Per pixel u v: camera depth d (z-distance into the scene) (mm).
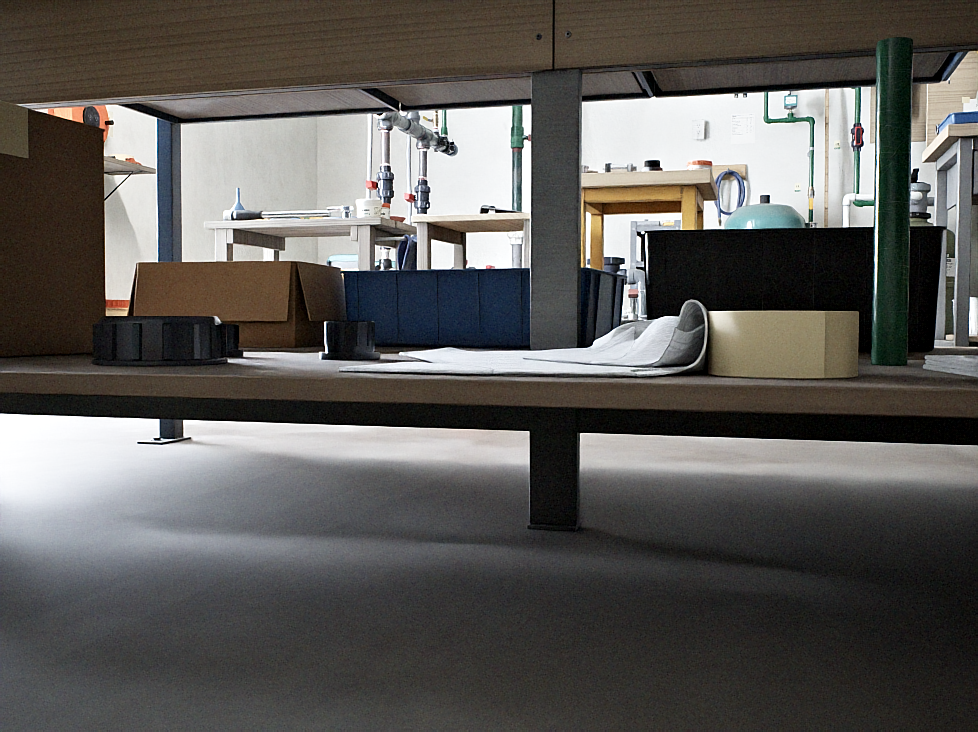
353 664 757
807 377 716
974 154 3045
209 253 5542
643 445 2109
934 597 945
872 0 1125
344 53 1295
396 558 1097
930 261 1370
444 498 1470
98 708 669
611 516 1338
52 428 2407
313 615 883
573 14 1215
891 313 935
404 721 649
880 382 674
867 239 1382
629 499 1466
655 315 1455
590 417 1238
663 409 659
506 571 1041
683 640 817
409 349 1440
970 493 1524
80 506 1397
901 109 927
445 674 736
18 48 1425
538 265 1247
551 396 678
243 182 5890
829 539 1198
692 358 825
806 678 730
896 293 934
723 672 742
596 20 1208
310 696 692
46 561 1077
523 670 745
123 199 4796
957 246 3066
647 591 965
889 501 1454
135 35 1374
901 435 1144
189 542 1173
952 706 676
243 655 777
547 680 725
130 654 778
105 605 911
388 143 4664
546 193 1241
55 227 1146
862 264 1389
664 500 1459
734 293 1429
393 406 1306
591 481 1631
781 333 718
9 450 1996
